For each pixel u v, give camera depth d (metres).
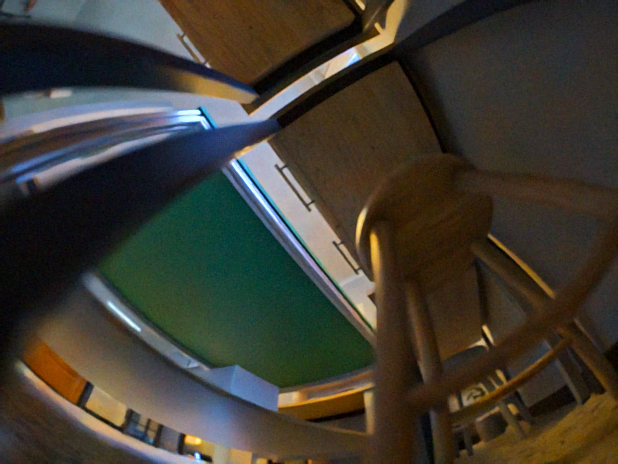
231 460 1.321
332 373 1.276
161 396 0.297
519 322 0.551
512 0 0.083
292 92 2.259
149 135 0.368
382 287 0.198
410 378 0.108
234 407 0.270
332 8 0.365
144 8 1.475
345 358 1.174
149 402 0.364
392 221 0.338
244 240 0.776
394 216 0.334
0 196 0.071
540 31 0.101
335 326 1.010
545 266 0.332
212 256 0.808
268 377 1.307
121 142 0.288
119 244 0.070
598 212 0.076
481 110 0.346
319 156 0.519
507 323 0.678
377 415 0.092
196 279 0.865
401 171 0.308
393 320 0.155
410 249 0.363
